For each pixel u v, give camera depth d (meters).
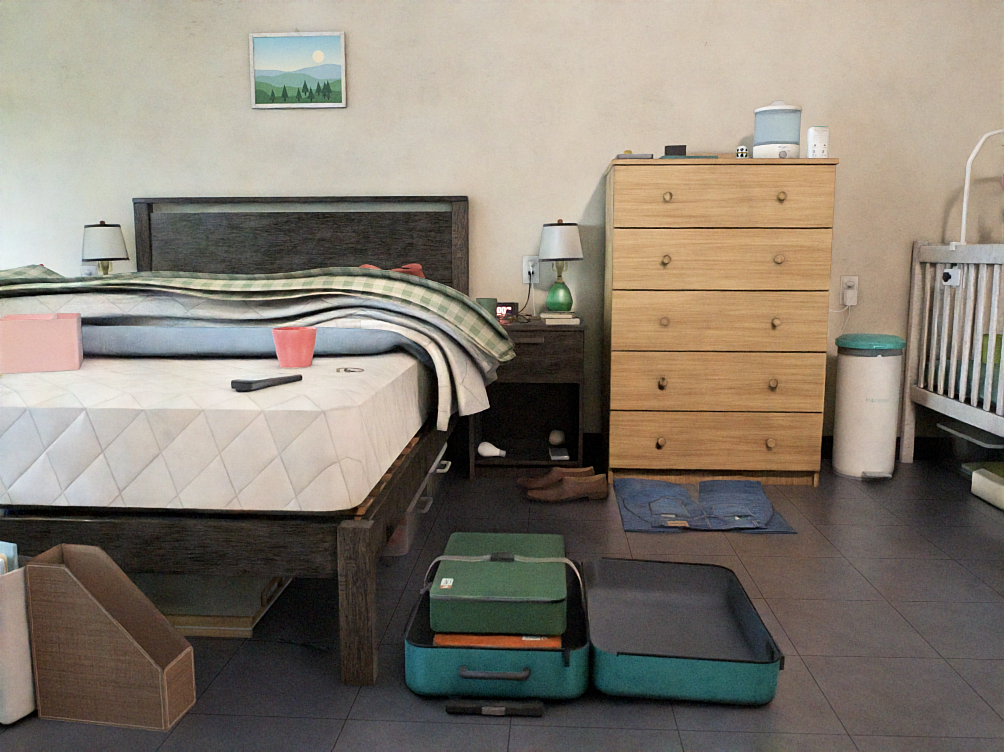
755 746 1.453
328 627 1.925
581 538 2.541
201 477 1.650
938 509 2.828
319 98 3.452
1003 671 1.712
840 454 3.255
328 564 1.641
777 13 3.312
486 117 3.435
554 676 1.569
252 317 2.460
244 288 2.423
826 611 2.011
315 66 3.434
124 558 1.665
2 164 3.580
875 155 3.365
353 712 1.563
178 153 3.529
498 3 3.370
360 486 1.689
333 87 3.442
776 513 2.779
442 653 1.576
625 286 3.033
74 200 3.584
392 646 1.832
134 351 2.228
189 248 3.528
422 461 2.342
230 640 1.858
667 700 1.607
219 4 3.434
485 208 3.486
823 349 3.023
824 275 2.986
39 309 2.428
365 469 1.732
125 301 2.453
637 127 3.405
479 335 2.423
